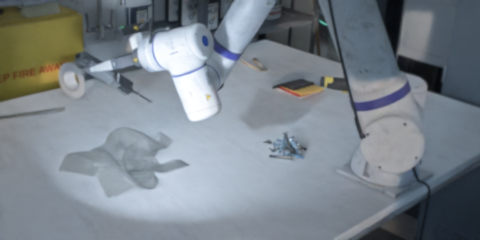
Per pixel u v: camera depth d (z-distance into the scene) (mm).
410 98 1682
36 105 2334
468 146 2216
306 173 1972
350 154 2109
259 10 1823
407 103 1671
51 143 2063
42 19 2599
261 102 2480
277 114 2381
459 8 2624
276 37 4335
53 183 1833
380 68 1642
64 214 1690
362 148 1699
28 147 2028
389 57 1653
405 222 3516
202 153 2057
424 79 3343
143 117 2289
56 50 2660
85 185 1833
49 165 1929
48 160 1957
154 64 1813
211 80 1821
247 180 1911
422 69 3335
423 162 2084
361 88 1671
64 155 1993
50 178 1858
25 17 2590
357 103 1685
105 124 2217
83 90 2367
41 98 2397
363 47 1626
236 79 2699
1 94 2548
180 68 1775
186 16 3442
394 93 1649
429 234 2978
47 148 2029
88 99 2413
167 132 2186
